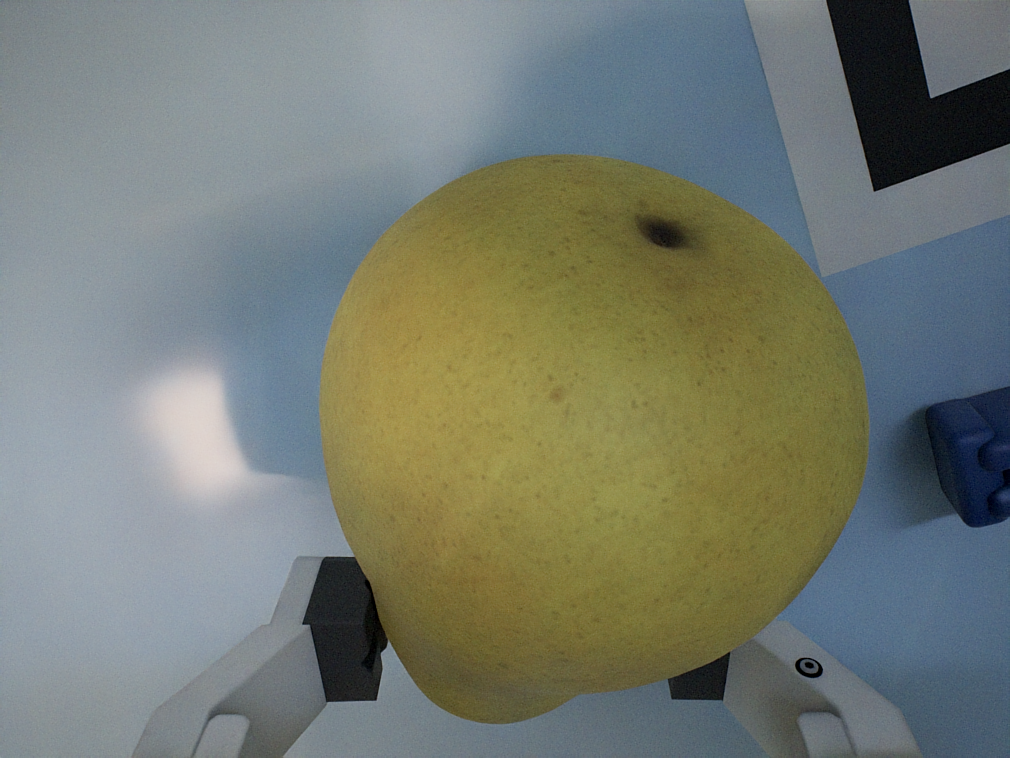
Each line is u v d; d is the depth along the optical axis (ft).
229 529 0.518
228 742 0.334
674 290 0.254
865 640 0.495
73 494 0.522
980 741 0.514
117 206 0.442
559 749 0.558
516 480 0.233
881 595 0.481
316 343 0.460
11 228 0.455
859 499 0.459
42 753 0.622
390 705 0.560
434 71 0.396
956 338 0.417
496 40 0.388
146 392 0.486
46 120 0.428
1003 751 0.515
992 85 0.369
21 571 0.552
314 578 0.425
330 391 0.288
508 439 0.233
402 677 0.549
